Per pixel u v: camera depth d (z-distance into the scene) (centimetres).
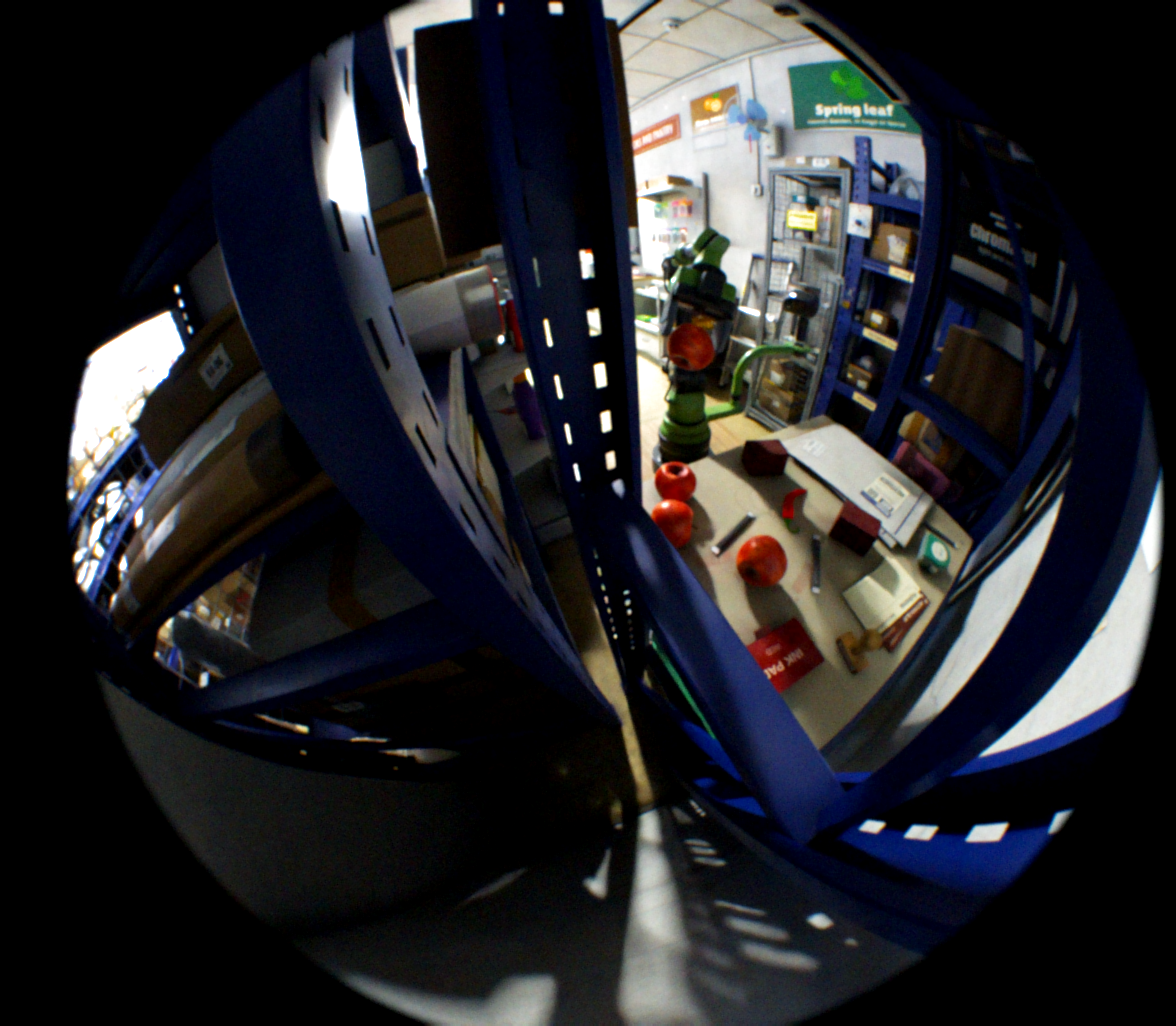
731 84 73.2
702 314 43.0
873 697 29.1
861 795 7.2
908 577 37.9
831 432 63.3
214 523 12.2
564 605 134.9
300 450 16.4
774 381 194.2
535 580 72.9
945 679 25.8
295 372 6.2
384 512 11.4
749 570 39.9
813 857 6.9
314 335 6.0
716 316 43.3
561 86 8.4
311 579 29.4
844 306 110.5
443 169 11.0
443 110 7.2
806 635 34.3
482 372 90.3
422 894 23.5
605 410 29.5
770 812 12.5
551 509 151.8
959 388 43.2
